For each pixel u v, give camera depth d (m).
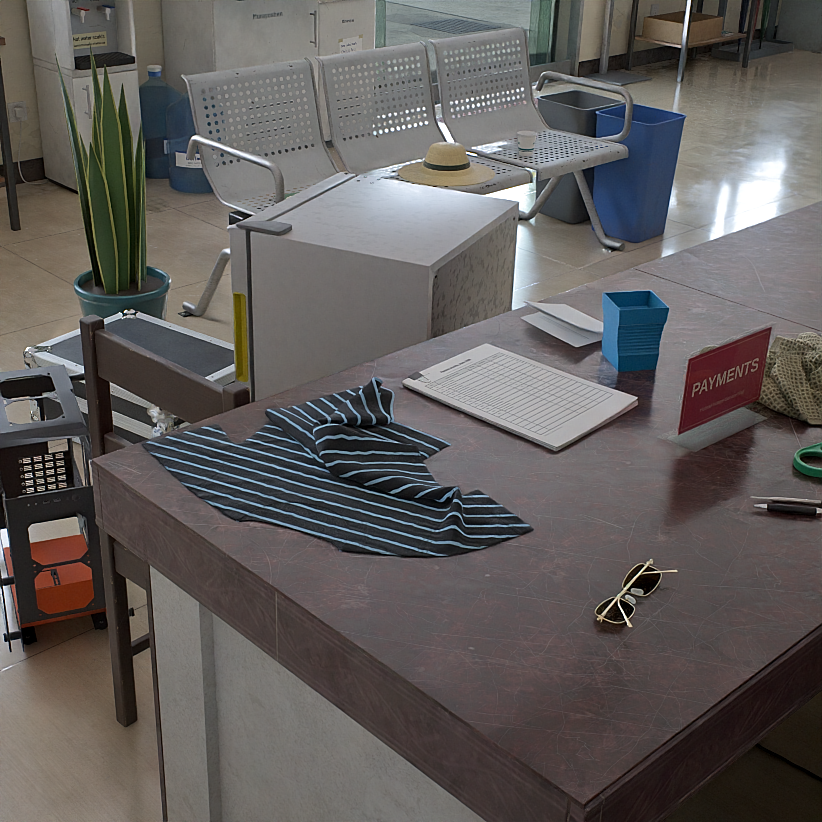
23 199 5.460
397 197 2.773
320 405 1.824
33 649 2.673
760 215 5.586
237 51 5.712
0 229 5.095
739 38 8.786
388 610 1.381
